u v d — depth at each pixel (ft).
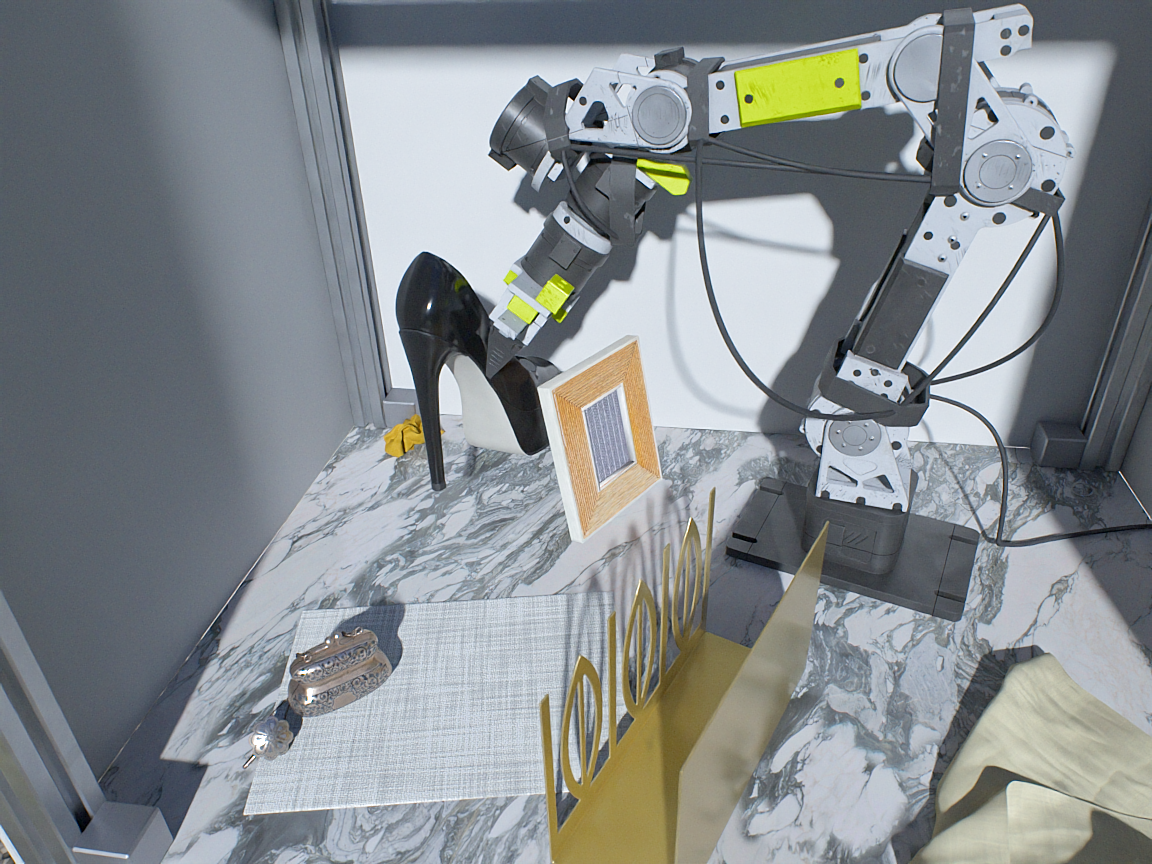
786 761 2.041
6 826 1.752
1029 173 1.887
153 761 2.093
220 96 2.374
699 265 2.975
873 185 2.746
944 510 2.843
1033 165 1.886
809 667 2.286
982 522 2.784
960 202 1.995
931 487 2.954
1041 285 2.828
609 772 2.002
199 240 2.317
